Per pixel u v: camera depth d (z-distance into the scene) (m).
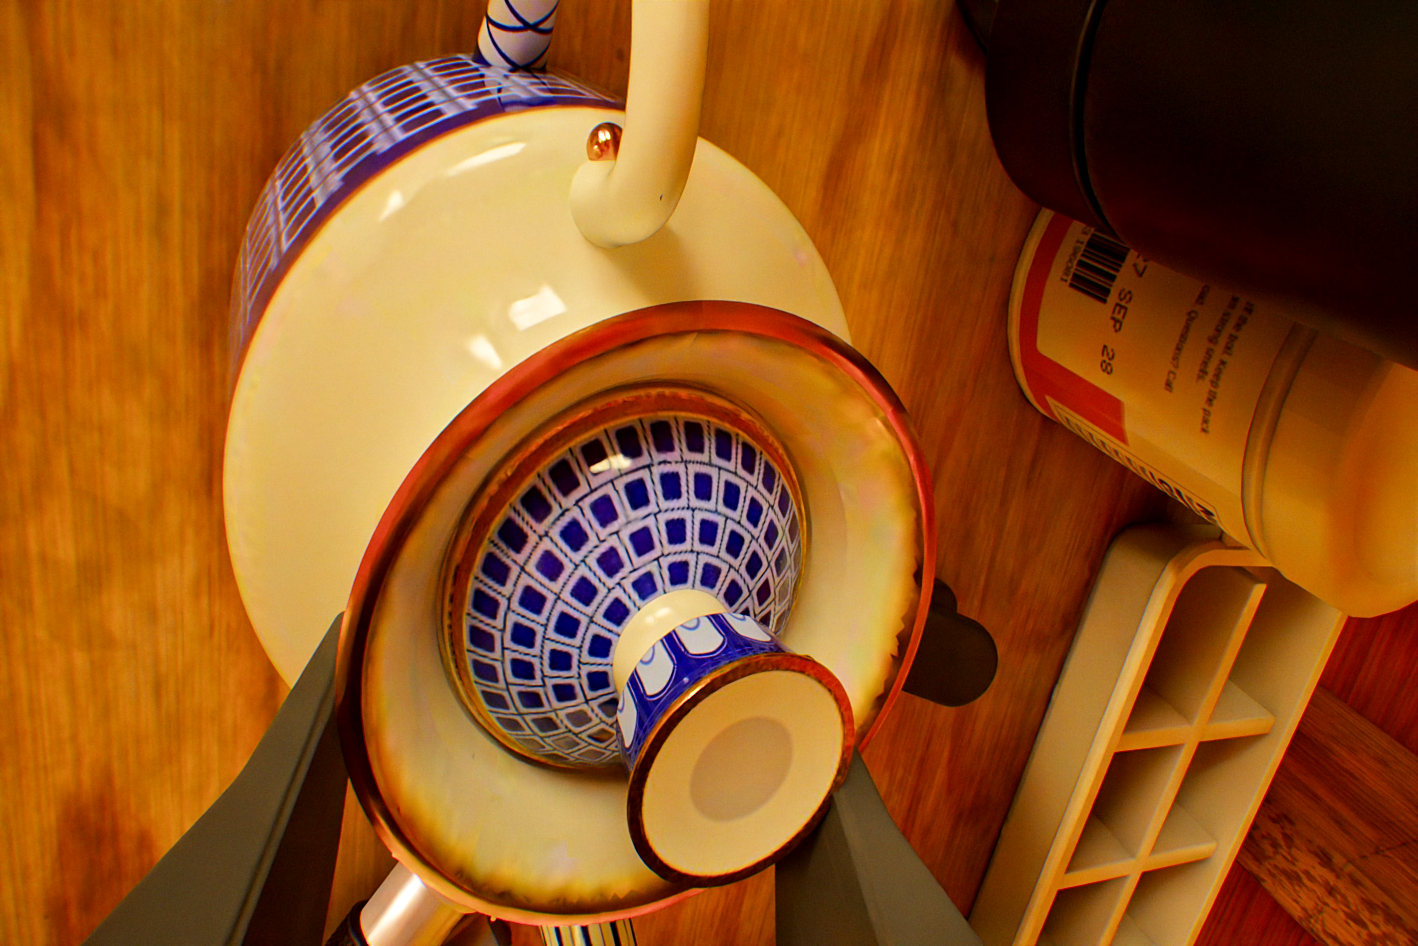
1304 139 0.161
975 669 0.332
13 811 0.248
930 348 0.318
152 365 0.224
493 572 0.128
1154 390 0.274
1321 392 0.229
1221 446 0.256
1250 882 0.684
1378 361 0.220
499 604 0.129
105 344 0.218
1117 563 0.384
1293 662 0.431
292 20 0.210
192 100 0.208
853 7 0.263
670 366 0.125
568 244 0.142
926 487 0.142
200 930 0.091
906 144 0.286
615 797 0.154
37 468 0.221
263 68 0.211
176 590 0.245
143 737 0.256
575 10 0.234
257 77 0.211
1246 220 0.177
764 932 0.395
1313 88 0.159
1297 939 0.653
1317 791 0.529
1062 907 0.463
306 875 0.114
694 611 0.129
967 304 0.318
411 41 0.221
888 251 0.297
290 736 0.112
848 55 0.268
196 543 0.243
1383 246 0.154
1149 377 0.274
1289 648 0.432
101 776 0.255
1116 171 0.202
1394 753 0.581
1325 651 0.421
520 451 0.129
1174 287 0.269
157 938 0.090
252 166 0.217
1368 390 0.221
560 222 0.142
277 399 0.137
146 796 0.262
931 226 0.300
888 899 0.110
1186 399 0.264
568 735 0.137
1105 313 0.287
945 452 0.338
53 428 0.220
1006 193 0.308
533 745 0.141
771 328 0.121
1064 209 0.238
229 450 0.141
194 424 0.232
